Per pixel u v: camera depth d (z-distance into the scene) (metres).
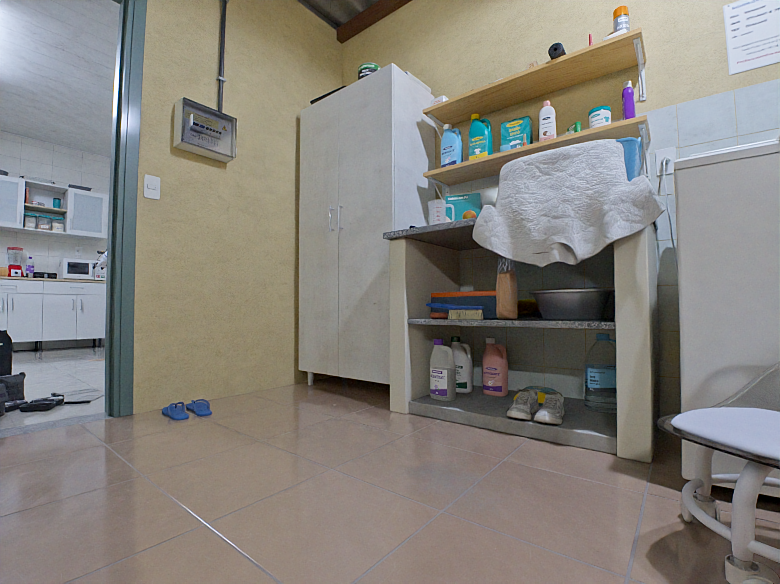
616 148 1.267
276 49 2.454
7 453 1.243
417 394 1.859
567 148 1.353
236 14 2.229
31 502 0.926
